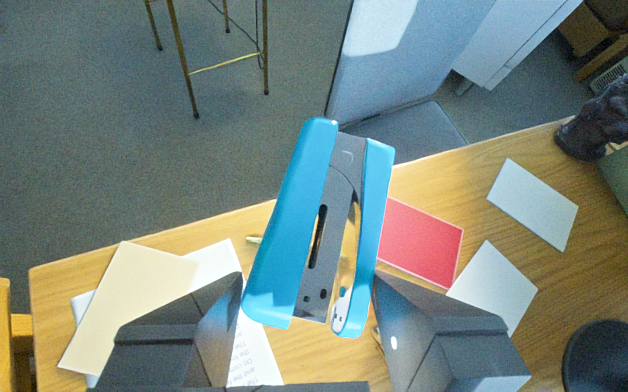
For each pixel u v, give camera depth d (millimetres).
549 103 1827
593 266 565
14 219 1111
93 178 1213
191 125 1372
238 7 1688
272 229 178
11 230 1096
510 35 1328
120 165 1250
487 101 1745
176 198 1239
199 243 462
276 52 1614
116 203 1192
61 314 399
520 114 1751
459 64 1544
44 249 1092
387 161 199
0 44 1360
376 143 201
